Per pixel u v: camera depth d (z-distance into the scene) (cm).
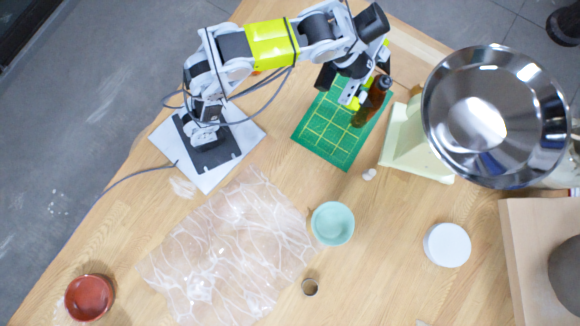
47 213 164.2
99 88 176.7
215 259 81.0
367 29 57.1
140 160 88.9
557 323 73.8
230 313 79.4
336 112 92.0
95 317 77.9
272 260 81.3
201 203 87.0
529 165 59.5
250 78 93.7
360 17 57.4
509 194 88.7
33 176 167.5
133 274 83.5
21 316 81.2
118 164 169.3
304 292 83.0
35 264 159.6
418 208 87.6
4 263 159.5
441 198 88.2
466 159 61.5
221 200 87.2
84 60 179.5
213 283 82.6
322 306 82.7
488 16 188.1
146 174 88.2
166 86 177.5
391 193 88.2
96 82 177.3
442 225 84.1
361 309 82.7
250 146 89.0
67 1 179.4
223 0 187.5
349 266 84.6
